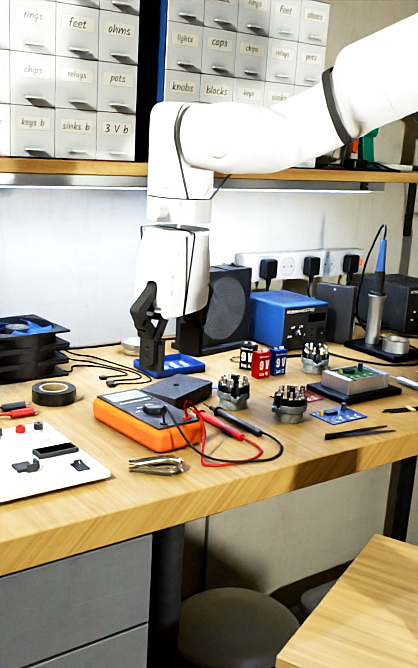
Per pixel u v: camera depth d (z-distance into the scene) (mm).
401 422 1132
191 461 950
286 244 1671
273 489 950
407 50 708
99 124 1151
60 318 1392
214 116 806
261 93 1312
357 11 1631
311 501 1927
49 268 1355
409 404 1214
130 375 1268
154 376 1257
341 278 1798
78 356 1354
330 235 1743
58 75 1095
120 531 824
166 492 864
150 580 885
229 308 1442
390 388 1255
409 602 880
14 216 1295
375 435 1075
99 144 1158
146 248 883
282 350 1310
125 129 1177
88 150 1150
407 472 2016
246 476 919
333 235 1748
